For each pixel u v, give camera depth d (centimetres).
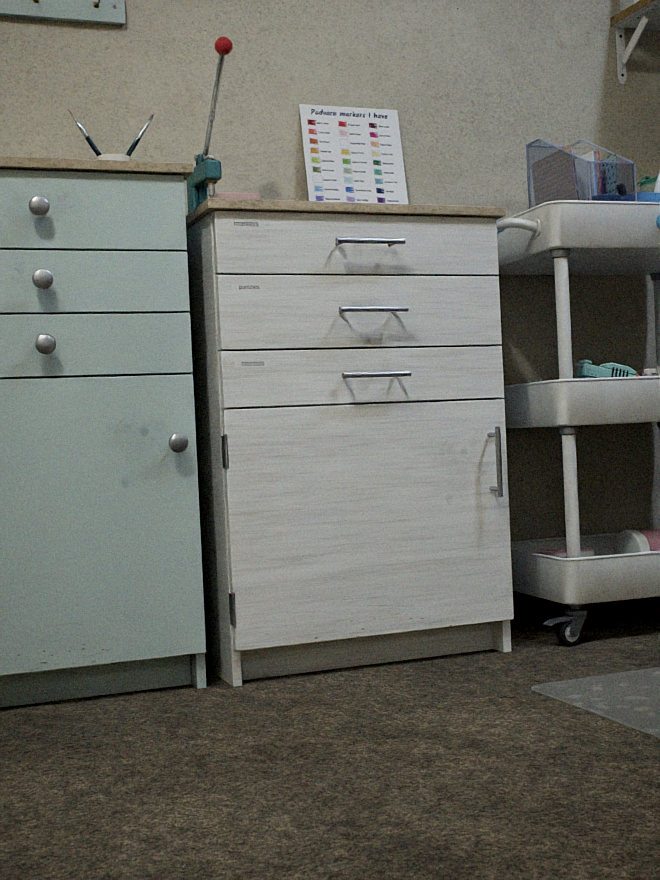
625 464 258.7
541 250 212.8
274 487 190.8
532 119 250.5
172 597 186.4
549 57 252.1
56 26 214.2
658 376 214.7
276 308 191.0
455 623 202.6
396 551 198.6
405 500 199.2
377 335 197.5
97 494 182.2
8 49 211.1
